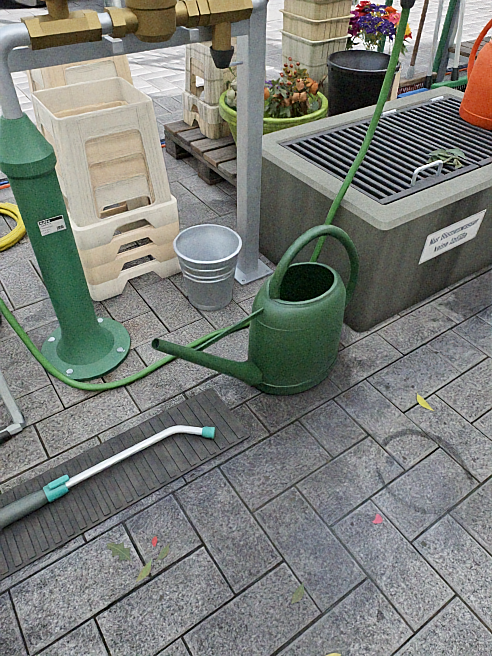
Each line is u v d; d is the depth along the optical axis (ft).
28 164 2.869
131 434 3.556
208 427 3.516
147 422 3.642
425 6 7.789
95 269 4.403
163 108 8.297
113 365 4.010
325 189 4.015
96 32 2.751
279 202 4.589
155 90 8.935
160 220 4.479
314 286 3.926
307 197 4.208
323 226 3.250
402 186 4.122
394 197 3.939
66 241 3.342
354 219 3.824
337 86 6.067
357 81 5.879
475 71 4.885
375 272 3.914
